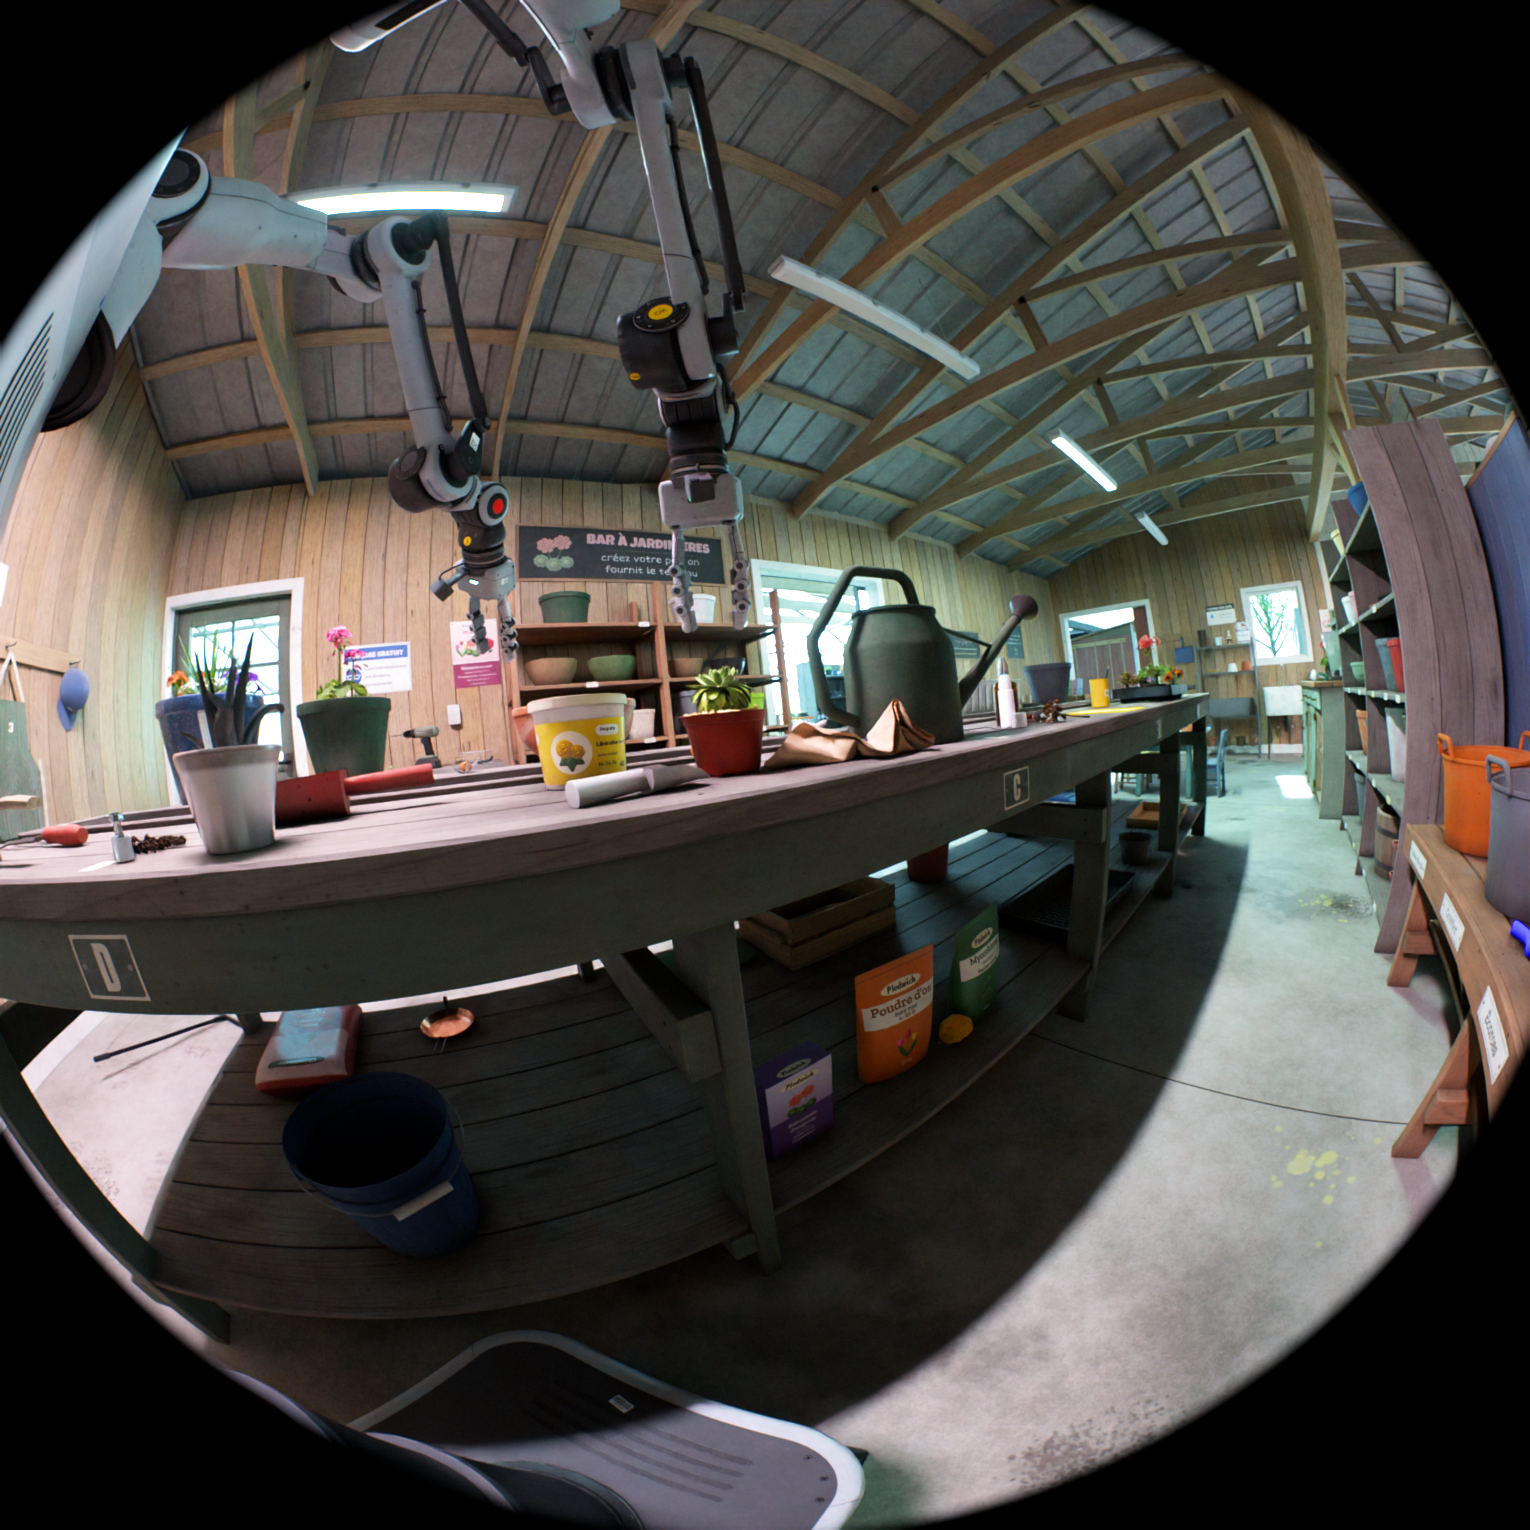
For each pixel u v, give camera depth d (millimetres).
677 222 245
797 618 6749
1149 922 1408
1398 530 460
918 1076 751
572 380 2160
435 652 2457
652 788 453
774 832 450
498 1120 662
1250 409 2468
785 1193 512
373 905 275
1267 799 2332
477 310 1506
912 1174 661
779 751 562
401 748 2352
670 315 296
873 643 702
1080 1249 354
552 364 1996
